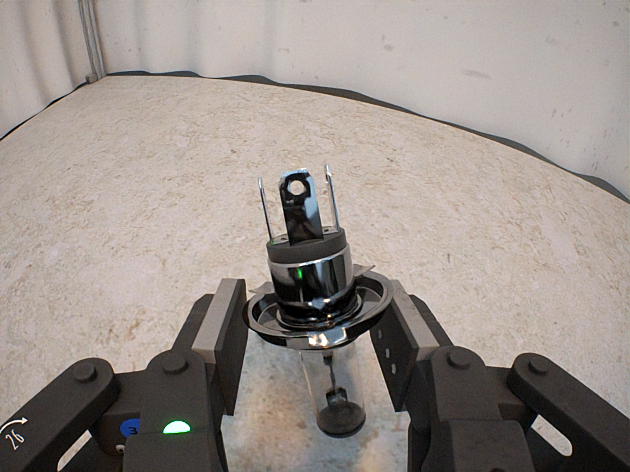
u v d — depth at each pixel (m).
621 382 0.128
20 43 0.276
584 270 0.192
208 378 0.059
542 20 0.211
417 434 0.062
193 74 0.854
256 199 0.222
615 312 0.165
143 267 0.177
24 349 0.128
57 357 0.130
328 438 0.121
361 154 0.270
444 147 0.292
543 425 0.119
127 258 0.180
